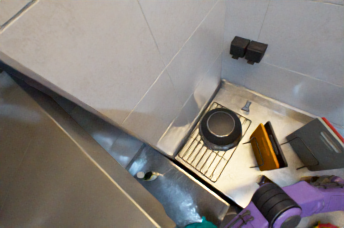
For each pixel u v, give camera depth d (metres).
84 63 0.286
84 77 0.298
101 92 0.345
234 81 1.033
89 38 0.273
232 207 1.366
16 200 0.190
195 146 1.004
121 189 0.167
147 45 0.392
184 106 0.779
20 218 0.180
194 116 0.994
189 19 0.483
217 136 0.879
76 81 0.289
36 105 0.252
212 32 0.655
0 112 0.266
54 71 0.253
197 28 0.545
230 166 0.929
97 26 0.275
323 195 0.410
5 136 0.239
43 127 0.229
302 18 0.525
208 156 0.961
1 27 0.188
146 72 0.436
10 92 0.282
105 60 0.318
